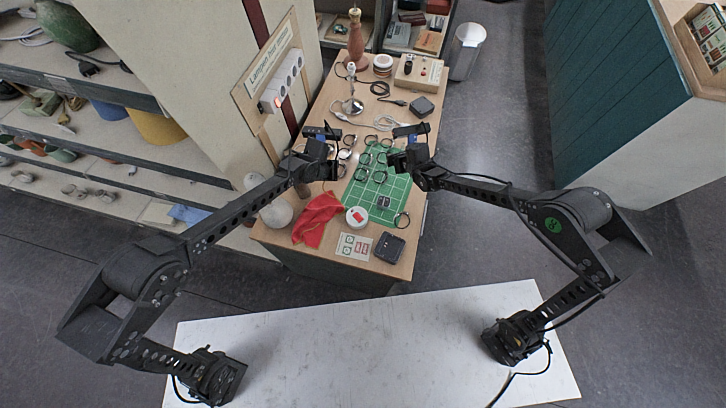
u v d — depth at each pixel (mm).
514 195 486
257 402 699
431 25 2468
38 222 1804
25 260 1683
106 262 332
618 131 1471
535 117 2275
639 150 1438
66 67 598
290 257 1119
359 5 2527
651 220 1833
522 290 833
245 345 760
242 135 836
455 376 727
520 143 2142
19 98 1040
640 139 1379
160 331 1500
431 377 726
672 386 1392
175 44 545
